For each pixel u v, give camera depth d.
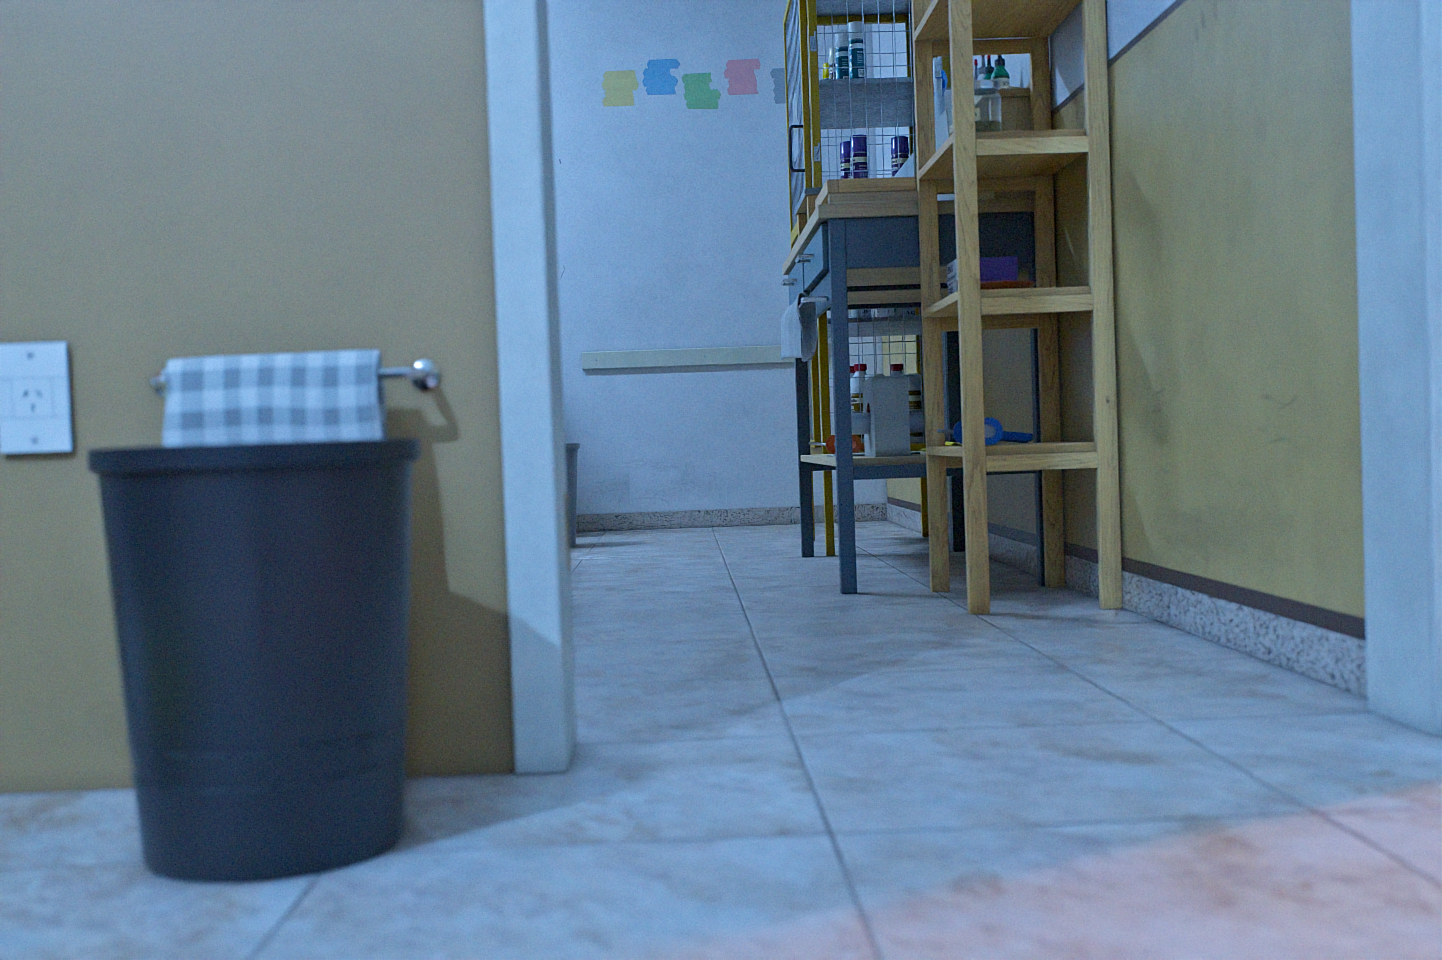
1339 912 1.036
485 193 1.559
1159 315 2.552
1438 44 1.568
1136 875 1.138
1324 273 1.899
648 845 1.274
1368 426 1.722
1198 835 1.243
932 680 2.073
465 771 1.575
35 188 1.547
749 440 5.985
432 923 1.084
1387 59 1.644
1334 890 1.085
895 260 3.240
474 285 1.561
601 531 5.975
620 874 1.191
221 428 1.479
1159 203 2.530
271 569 1.185
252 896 1.167
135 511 1.191
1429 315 1.576
